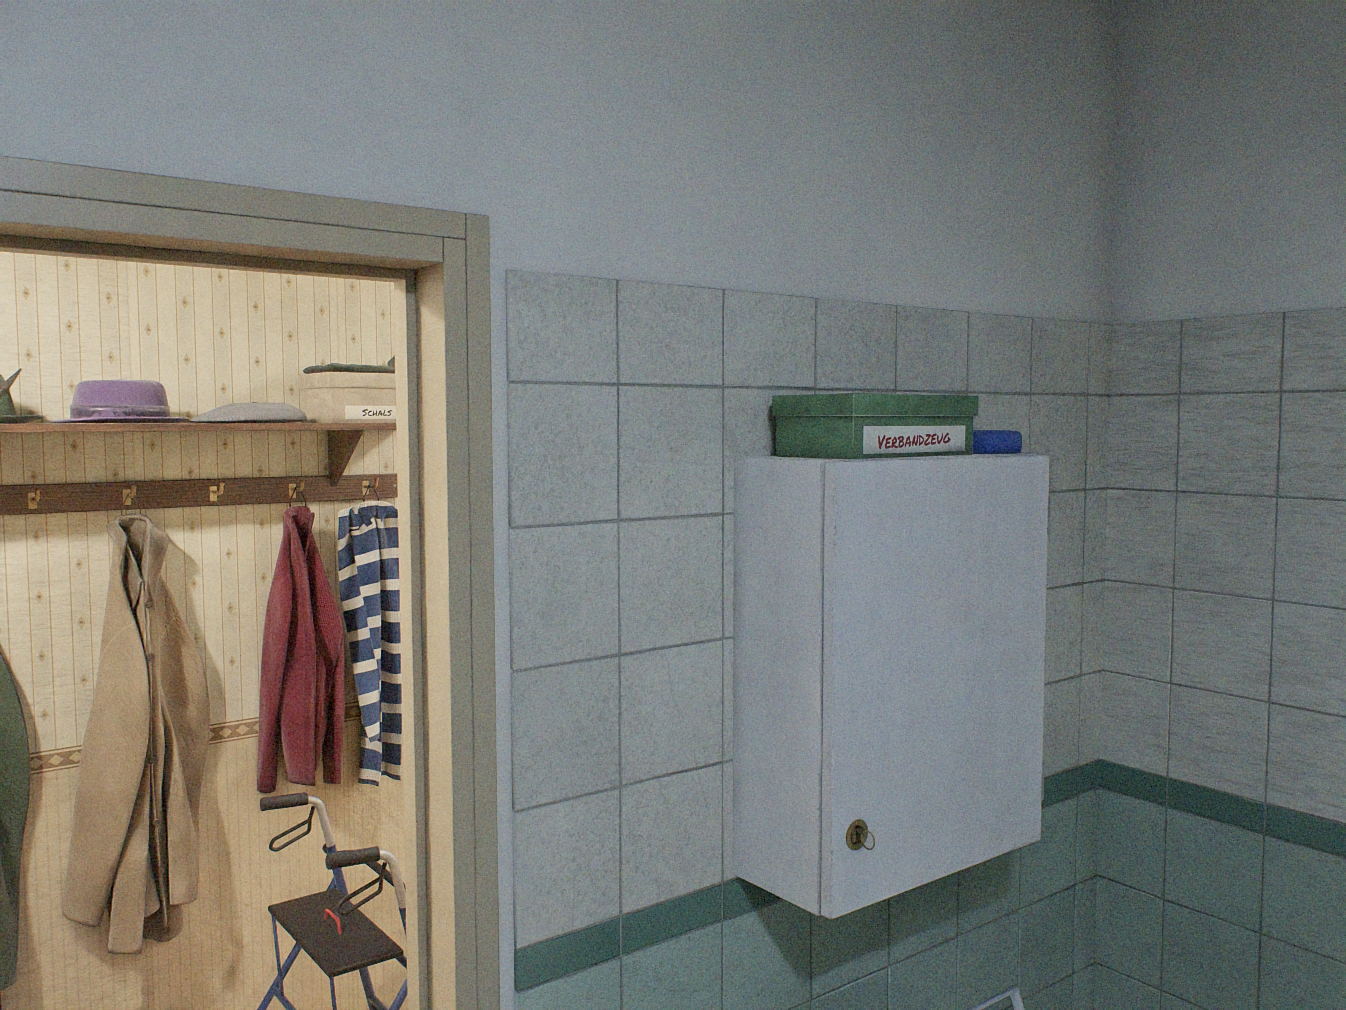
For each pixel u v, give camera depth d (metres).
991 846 1.430
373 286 3.142
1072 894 1.855
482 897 1.173
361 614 3.097
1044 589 1.468
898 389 1.526
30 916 2.710
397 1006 2.541
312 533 3.017
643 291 1.258
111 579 2.713
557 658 1.217
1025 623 1.447
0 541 2.627
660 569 1.295
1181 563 1.753
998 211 1.647
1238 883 1.705
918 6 1.517
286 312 2.999
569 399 1.207
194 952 2.949
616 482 1.251
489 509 1.152
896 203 1.513
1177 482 1.755
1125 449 1.820
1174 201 1.744
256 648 3.002
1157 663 1.793
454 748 1.143
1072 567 1.801
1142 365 1.790
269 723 2.959
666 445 1.290
